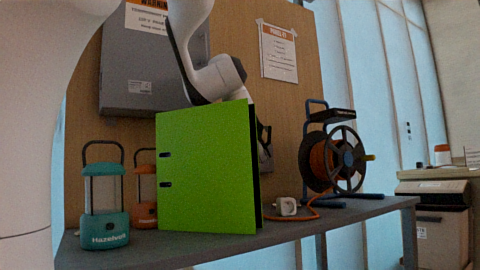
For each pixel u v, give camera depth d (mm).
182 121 701
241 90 789
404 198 956
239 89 786
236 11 1169
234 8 1166
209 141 662
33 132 174
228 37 1126
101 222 509
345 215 741
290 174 1204
